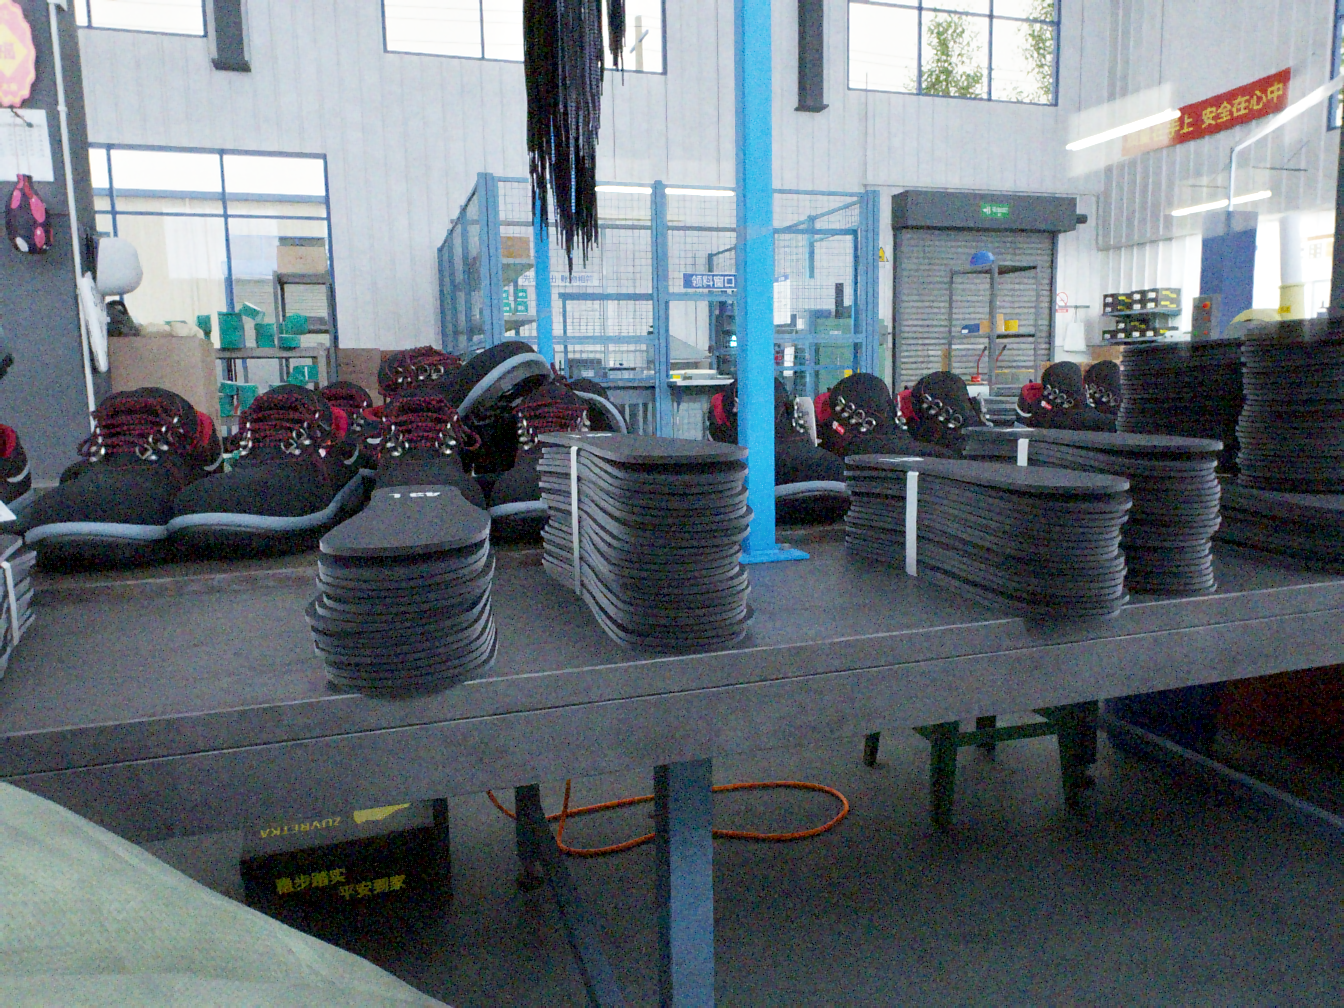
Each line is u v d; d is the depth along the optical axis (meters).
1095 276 12.444
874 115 11.204
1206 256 7.483
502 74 9.860
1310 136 9.610
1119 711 2.219
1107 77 12.121
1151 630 0.610
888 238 11.446
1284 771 2.114
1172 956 1.458
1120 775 2.111
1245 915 1.563
